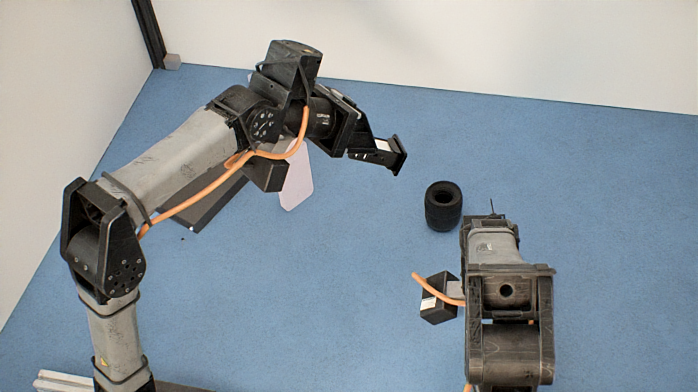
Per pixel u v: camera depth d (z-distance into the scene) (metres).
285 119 1.060
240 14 1.663
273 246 1.455
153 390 1.117
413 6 1.548
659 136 1.565
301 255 1.437
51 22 1.402
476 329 0.799
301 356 1.305
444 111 1.651
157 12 1.711
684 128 1.574
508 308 0.842
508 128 1.607
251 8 1.644
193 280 1.418
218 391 1.274
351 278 1.397
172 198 1.509
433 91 1.692
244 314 1.365
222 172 1.544
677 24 1.447
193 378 1.292
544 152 1.558
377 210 1.493
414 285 1.379
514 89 1.650
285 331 1.337
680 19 1.438
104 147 1.638
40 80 1.392
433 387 1.253
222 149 0.979
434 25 1.572
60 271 1.451
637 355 1.265
